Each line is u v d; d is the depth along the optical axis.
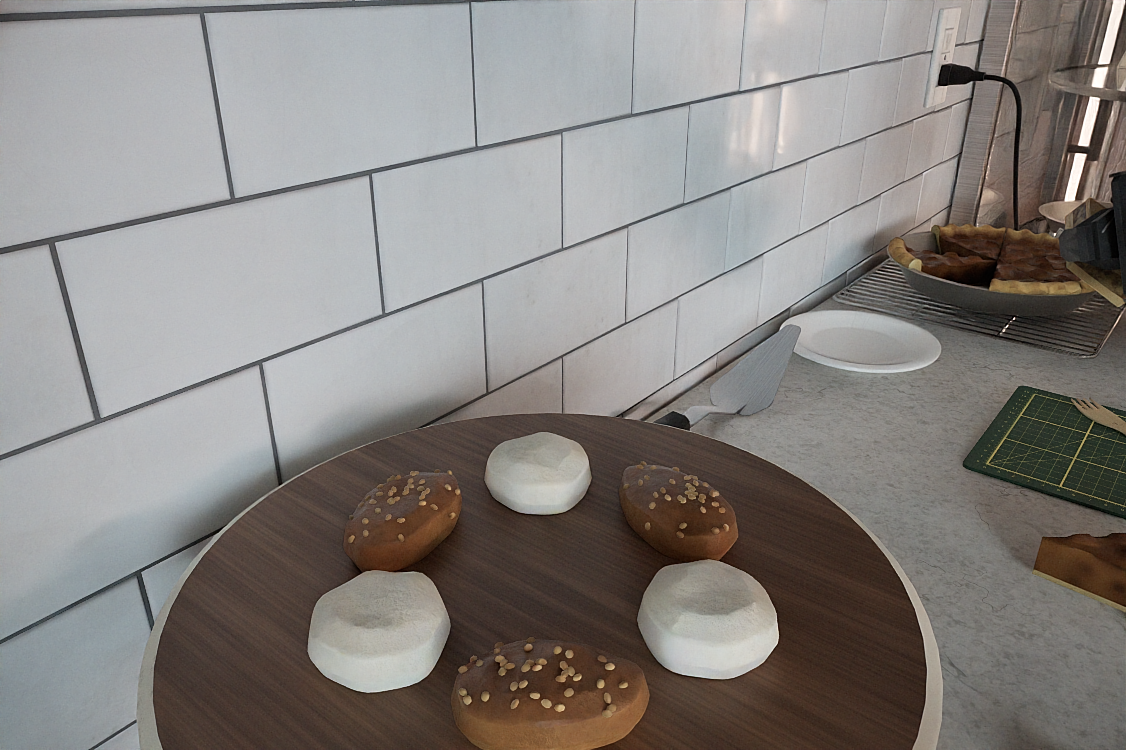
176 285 0.370
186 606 0.332
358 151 0.426
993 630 0.491
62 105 0.317
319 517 0.385
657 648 0.298
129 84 0.333
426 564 0.355
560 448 0.397
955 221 1.296
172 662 0.305
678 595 0.304
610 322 0.647
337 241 0.430
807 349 0.812
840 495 0.616
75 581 0.370
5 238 0.314
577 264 0.595
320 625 0.296
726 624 0.293
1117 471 0.639
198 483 0.405
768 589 0.340
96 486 0.366
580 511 0.389
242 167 0.379
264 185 0.390
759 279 0.836
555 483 0.379
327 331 0.441
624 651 0.309
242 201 0.386
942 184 1.241
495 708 0.265
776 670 0.301
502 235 0.526
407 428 0.506
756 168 0.768
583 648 0.284
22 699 0.366
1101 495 0.610
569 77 0.535
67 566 0.365
